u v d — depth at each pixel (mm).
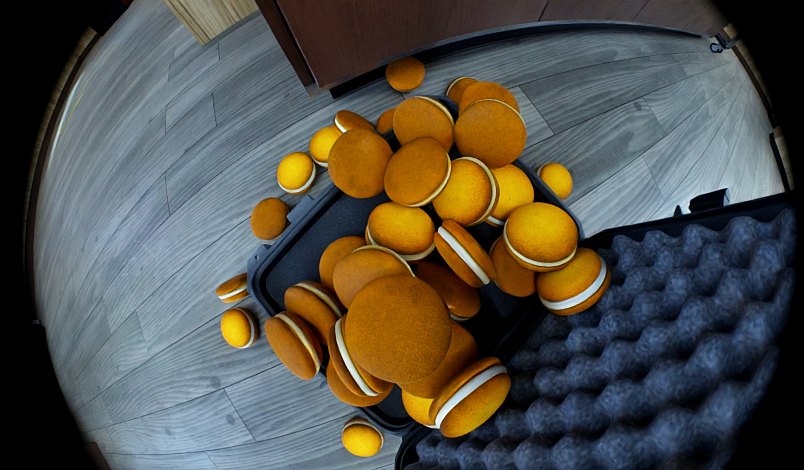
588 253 206
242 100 464
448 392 161
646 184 437
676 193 435
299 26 201
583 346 176
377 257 202
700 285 102
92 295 400
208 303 407
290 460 366
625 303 175
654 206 430
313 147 406
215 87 474
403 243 231
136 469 307
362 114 452
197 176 441
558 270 221
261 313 406
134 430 343
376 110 453
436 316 167
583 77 472
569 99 461
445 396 161
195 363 389
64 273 406
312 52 247
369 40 272
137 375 376
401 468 201
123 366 376
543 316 254
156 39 548
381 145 268
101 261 416
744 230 68
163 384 378
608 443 84
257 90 466
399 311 167
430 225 258
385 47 297
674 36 559
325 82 309
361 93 459
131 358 381
